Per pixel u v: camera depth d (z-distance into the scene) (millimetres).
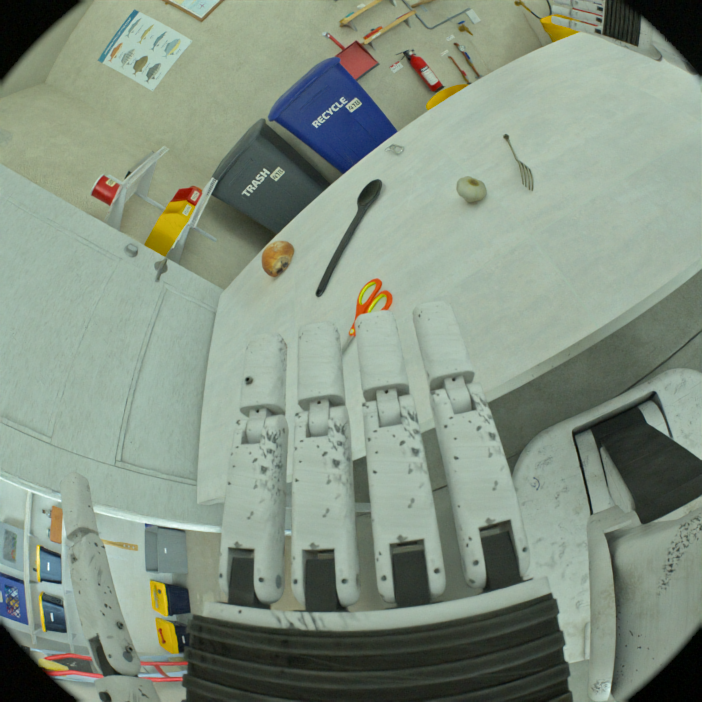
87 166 1041
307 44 1329
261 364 100
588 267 281
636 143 250
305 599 55
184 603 1683
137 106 1338
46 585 1048
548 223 334
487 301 363
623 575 80
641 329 704
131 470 687
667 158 210
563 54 389
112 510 647
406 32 1310
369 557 1056
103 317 774
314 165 2093
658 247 219
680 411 343
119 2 586
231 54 1272
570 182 324
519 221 367
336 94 1220
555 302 300
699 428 301
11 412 447
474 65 1515
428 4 1112
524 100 433
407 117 1870
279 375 100
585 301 274
